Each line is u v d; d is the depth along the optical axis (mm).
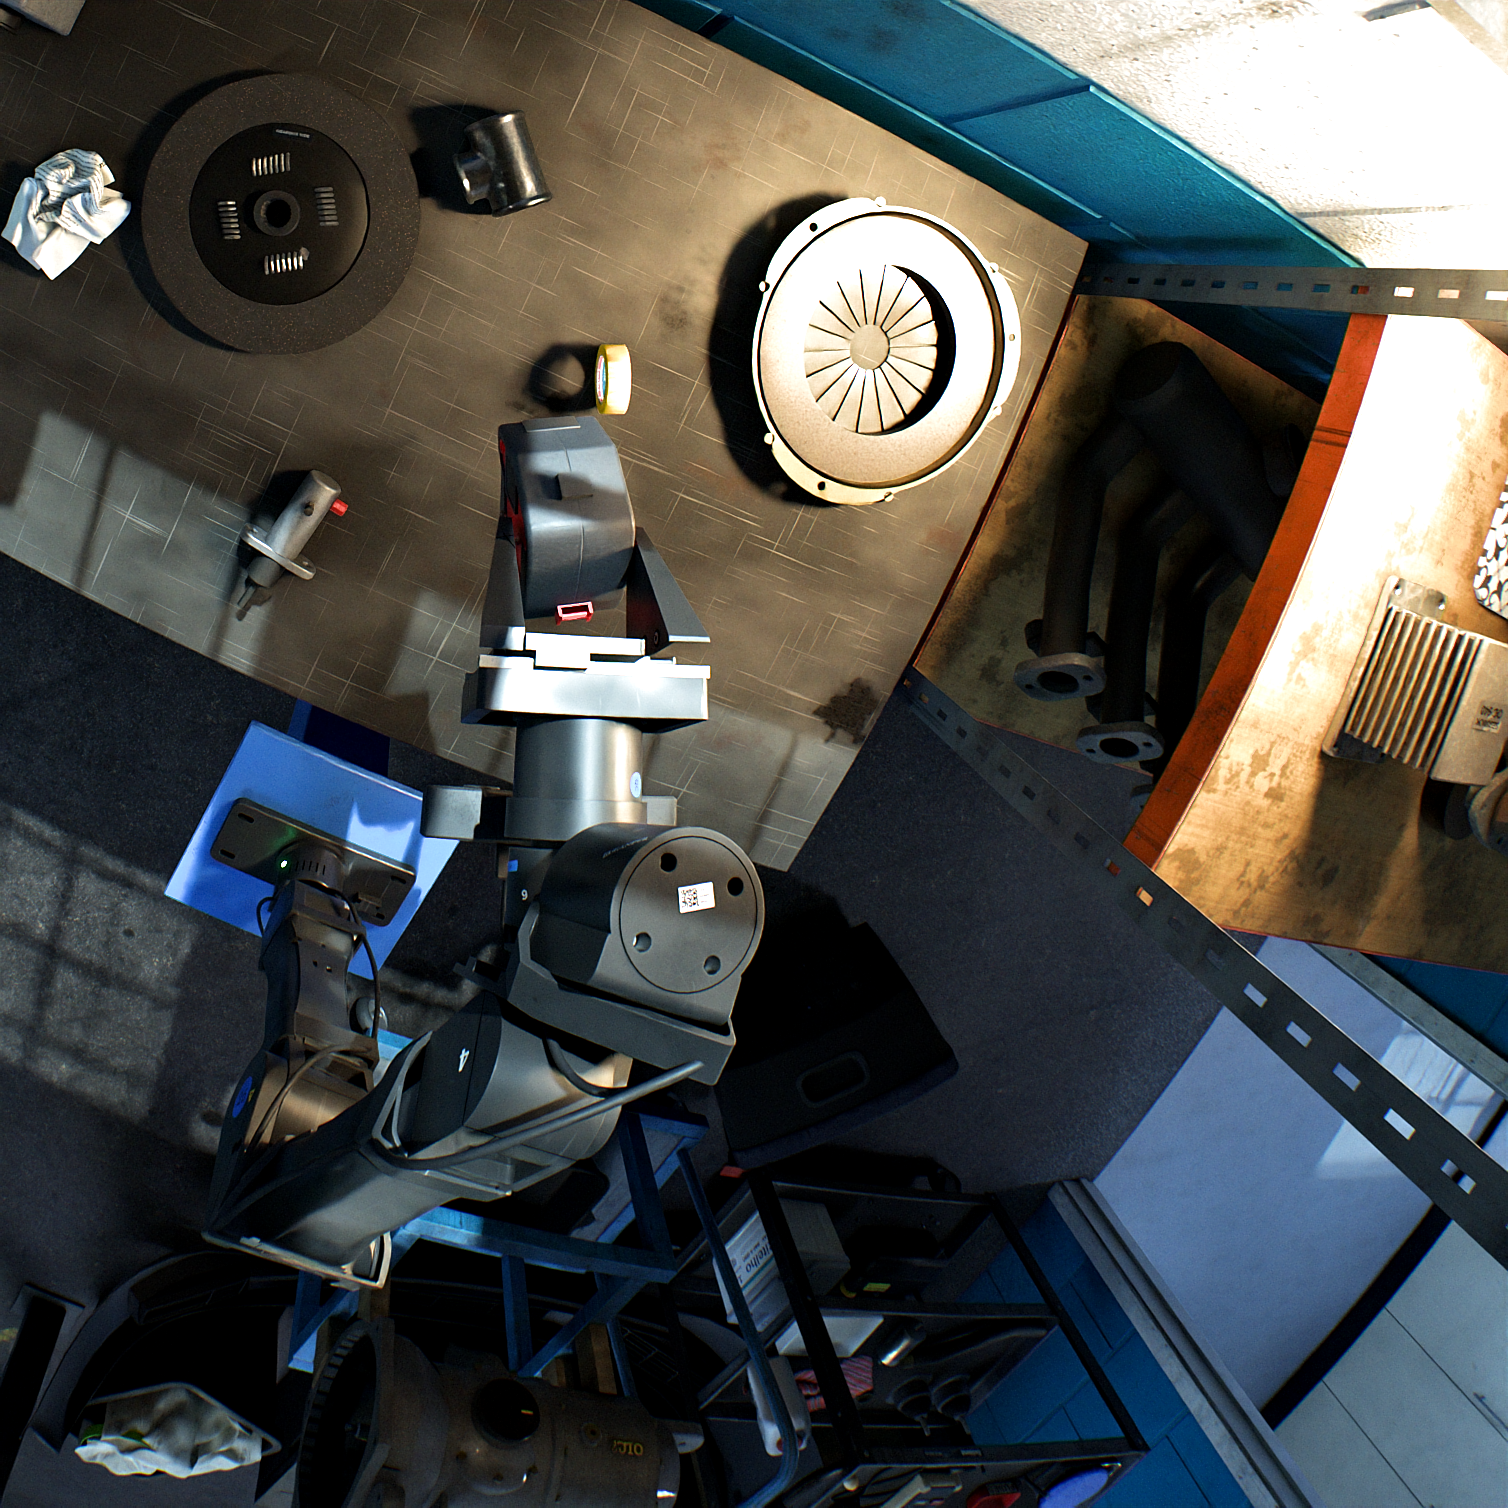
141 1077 1636
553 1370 1047
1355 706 459
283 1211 313
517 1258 1433
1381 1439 1158
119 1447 1174
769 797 786
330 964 576
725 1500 1137
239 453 798
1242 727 473
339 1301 1081
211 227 785
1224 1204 1592
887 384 795
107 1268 1607
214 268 787
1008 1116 1622
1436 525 477
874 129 808
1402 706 423
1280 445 751
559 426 503
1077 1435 1061
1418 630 435
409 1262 1491
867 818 1661
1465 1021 1013
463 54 810
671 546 795
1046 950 1643
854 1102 1259
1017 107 686
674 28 811
